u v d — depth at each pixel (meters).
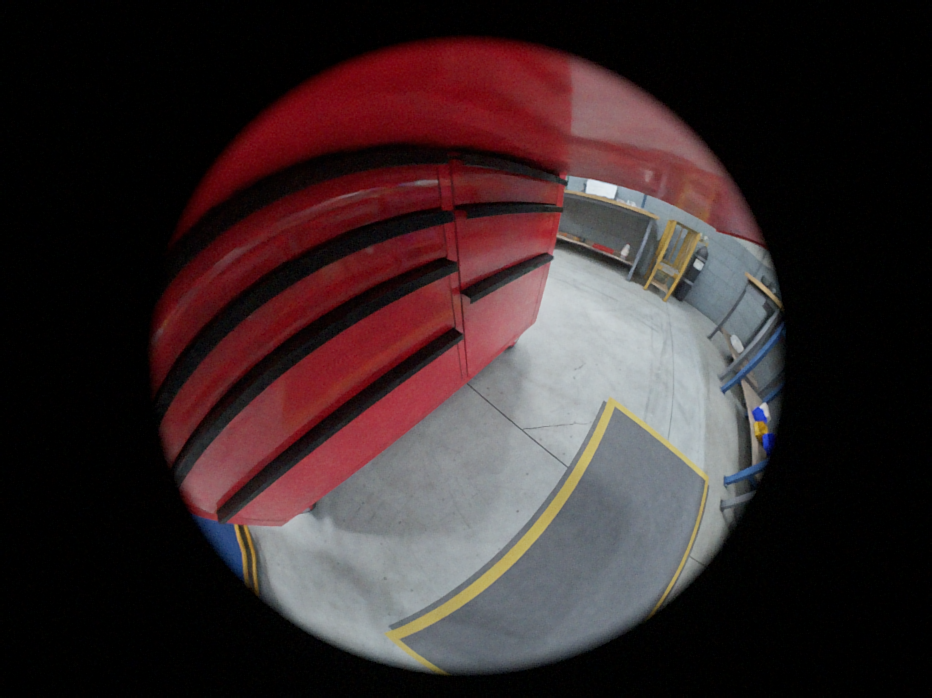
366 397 0.324
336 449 0.349
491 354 0.699
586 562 0.311
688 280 1.212
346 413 0.301
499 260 0.414
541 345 1.008
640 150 0.059
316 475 0.331
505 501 0.523
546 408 0.755
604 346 0.978
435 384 0.523
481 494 0.547
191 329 0.059
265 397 0.175
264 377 0.147
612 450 0.577
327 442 0.318
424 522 0.480
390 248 0.223
